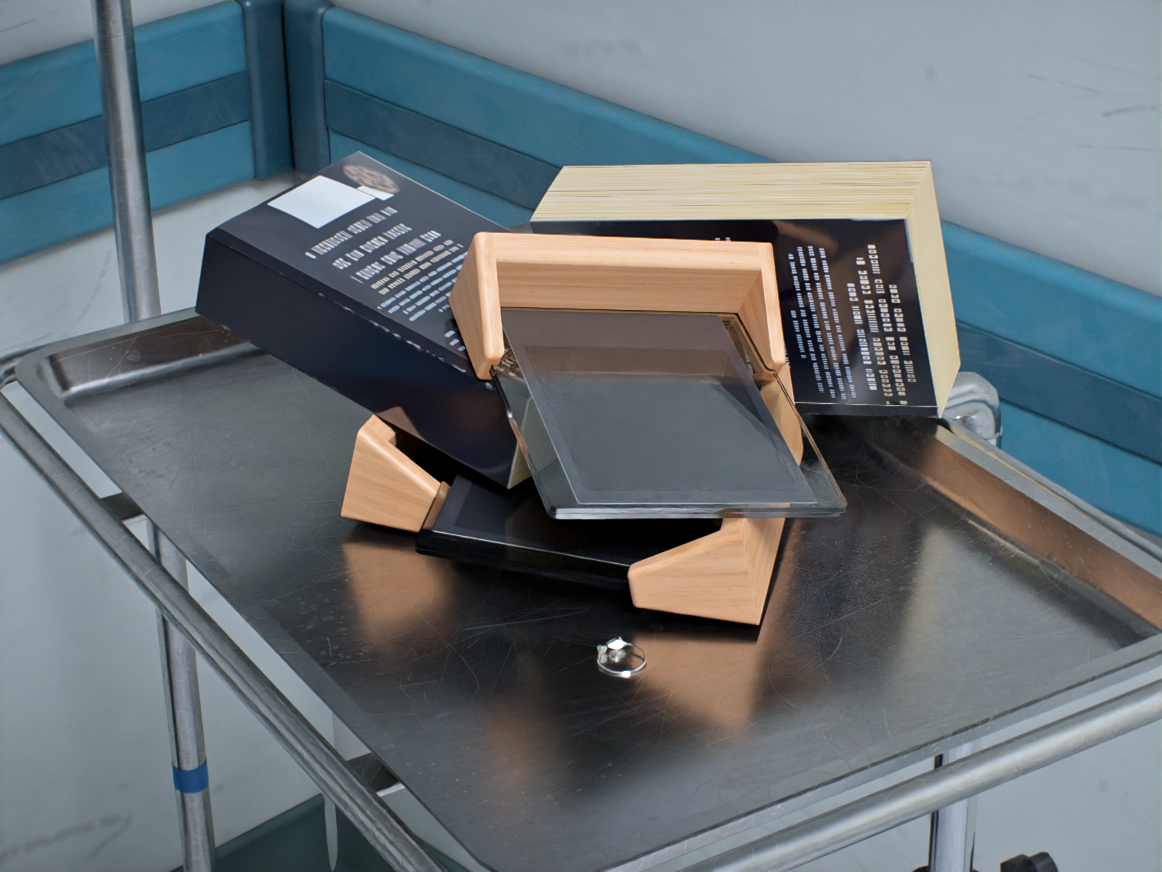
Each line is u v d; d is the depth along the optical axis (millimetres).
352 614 1063
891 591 1073
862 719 990
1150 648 988
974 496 1123
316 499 1149
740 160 1719
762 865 888
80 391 1240
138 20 1982
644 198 1154
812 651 1033
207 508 1143
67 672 2149
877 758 927
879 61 1624
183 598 1041
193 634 1024
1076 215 1549
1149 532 1565
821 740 978
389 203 1170
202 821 1912
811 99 1678
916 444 1153
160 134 2002
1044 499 1092
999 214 1594
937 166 1618
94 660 2165
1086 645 1034
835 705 999
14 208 1934
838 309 1136
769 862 890
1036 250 1582
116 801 2235
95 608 2147
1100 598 1059
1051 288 1554
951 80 1586
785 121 1702
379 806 916
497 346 1059
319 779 939
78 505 1115
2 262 1945
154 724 2236
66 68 1925
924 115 1612
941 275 1153
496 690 1012
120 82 1645
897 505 1136
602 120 1802
